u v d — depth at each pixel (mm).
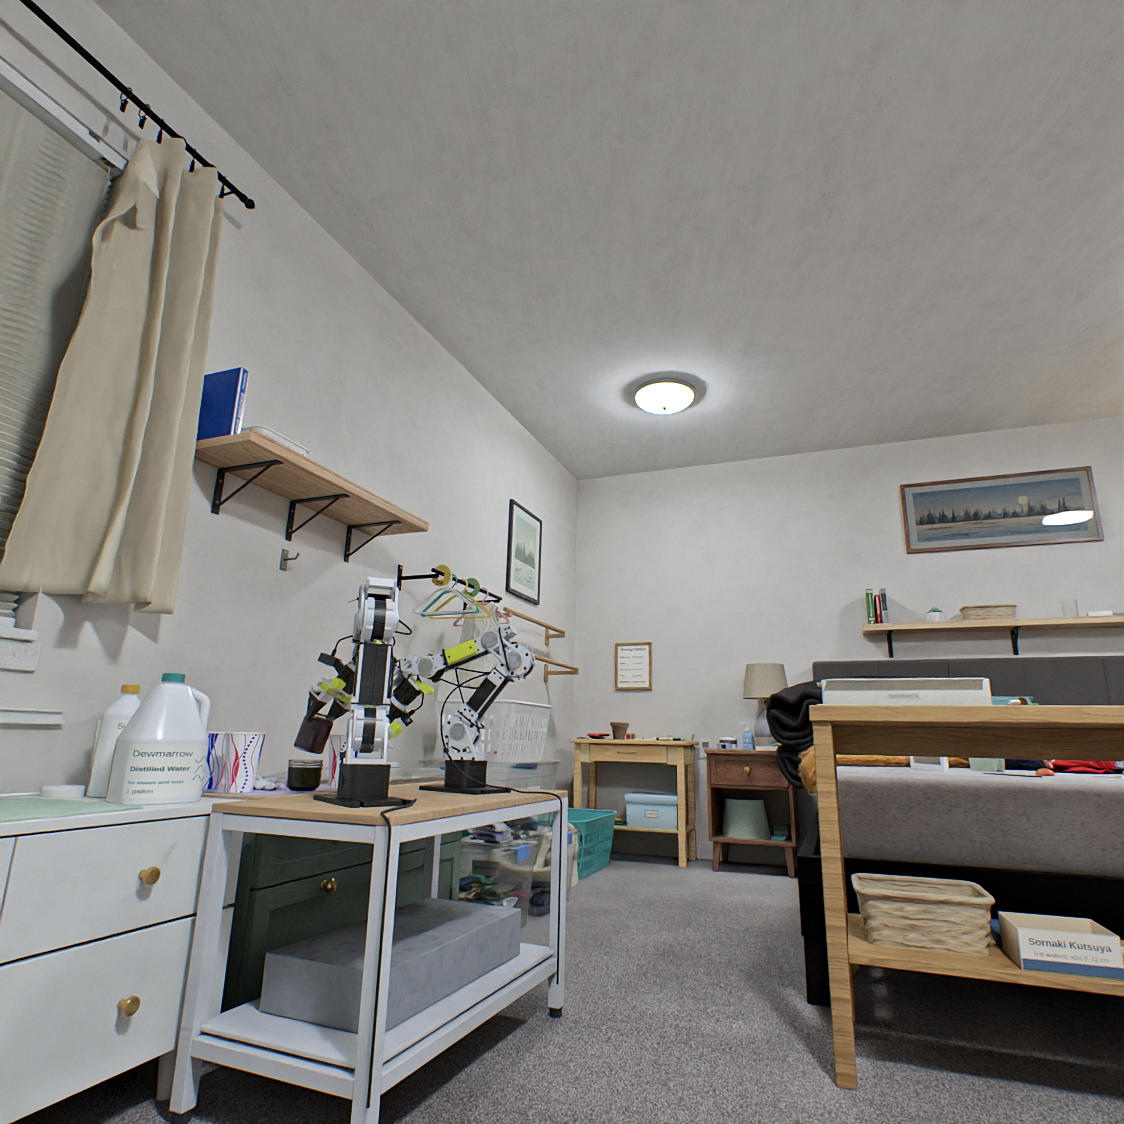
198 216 1848
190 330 1754
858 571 4118
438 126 2102
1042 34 1796
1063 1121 1266
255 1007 1324
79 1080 1089
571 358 3366
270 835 1514
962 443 4084
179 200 1871
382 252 2655
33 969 1040
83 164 1752
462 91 1987
